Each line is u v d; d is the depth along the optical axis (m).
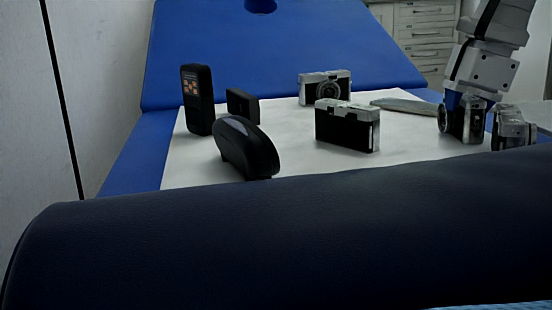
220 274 0.254
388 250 0.270
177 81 1.090
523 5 0.615
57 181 0.717
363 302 0.253
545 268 0.271
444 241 0.276
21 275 0.248
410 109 0.844
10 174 0.559
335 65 1.146
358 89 1.067
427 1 2.703
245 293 0.249
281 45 1.238
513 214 0.292
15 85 0.598
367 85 1.071
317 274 0.259
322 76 0.935
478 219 0.289
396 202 0.300
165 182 0.596
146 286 0.248
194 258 0.260
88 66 0.963
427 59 2.825
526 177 0.322
